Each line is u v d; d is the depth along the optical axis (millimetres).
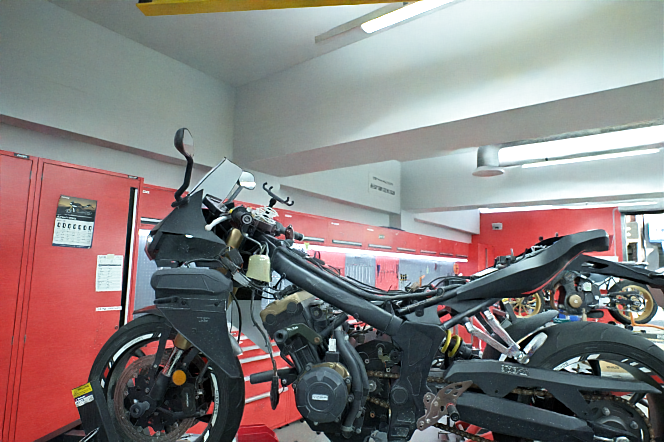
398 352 1281
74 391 1428
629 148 3988
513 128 2559
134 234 2700
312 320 1352
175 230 1365
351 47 3003
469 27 2456
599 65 2019
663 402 1249
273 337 1232
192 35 2962
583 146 4807
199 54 3227
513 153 5284
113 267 2584
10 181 2186
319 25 2793
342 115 2990
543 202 5172
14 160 2204
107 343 1490
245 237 1360
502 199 5309
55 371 2312
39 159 2295
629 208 7157
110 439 1402
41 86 2570
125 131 2974
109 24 2855
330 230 4670
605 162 4657
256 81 3634
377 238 5468
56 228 2340
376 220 6024
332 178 4909
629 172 4510
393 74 2755
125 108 2981
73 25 2731
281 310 1301
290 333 1276
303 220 4312
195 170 3641
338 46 3051
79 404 1421
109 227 2576
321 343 1392
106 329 2536
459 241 8610
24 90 2498
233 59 3290
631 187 4485
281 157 3402
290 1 1600
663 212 7121
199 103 3481
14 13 2475
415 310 1299
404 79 2698
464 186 5637
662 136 4365
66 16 2700
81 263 2441
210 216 1687
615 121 2394
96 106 2824
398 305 1400
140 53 3089
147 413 1369
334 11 2636
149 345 2751
